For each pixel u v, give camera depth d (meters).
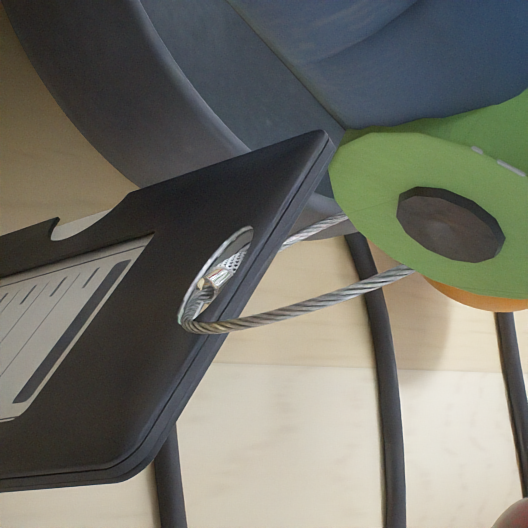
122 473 0.096
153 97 0.157
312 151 0.126
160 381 0.102
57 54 0.161
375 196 0.058
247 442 0.226
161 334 0.109
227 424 0.222
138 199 0.147
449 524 0.280
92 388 0.109
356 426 0.257
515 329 0.320
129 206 0.147
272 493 0.229
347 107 0.053
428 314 0.292
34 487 0.104
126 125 0.163
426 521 0.272
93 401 0.106
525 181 0.050
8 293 0.151
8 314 0.144
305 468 0.239
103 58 0.156
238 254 0.117
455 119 0.051
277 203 0.119
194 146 0.162
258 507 0.225
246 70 0.229
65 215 0.199
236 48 0.229
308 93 0.239
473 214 0.054
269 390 0.235
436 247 0.059
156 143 0.164
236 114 0.223
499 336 0.321
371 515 0.255
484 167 0.051
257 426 0.229
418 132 0.051
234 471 0.221
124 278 0.127
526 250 0.055
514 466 0.313
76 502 0.189
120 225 0.143
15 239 0.165
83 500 0.190
